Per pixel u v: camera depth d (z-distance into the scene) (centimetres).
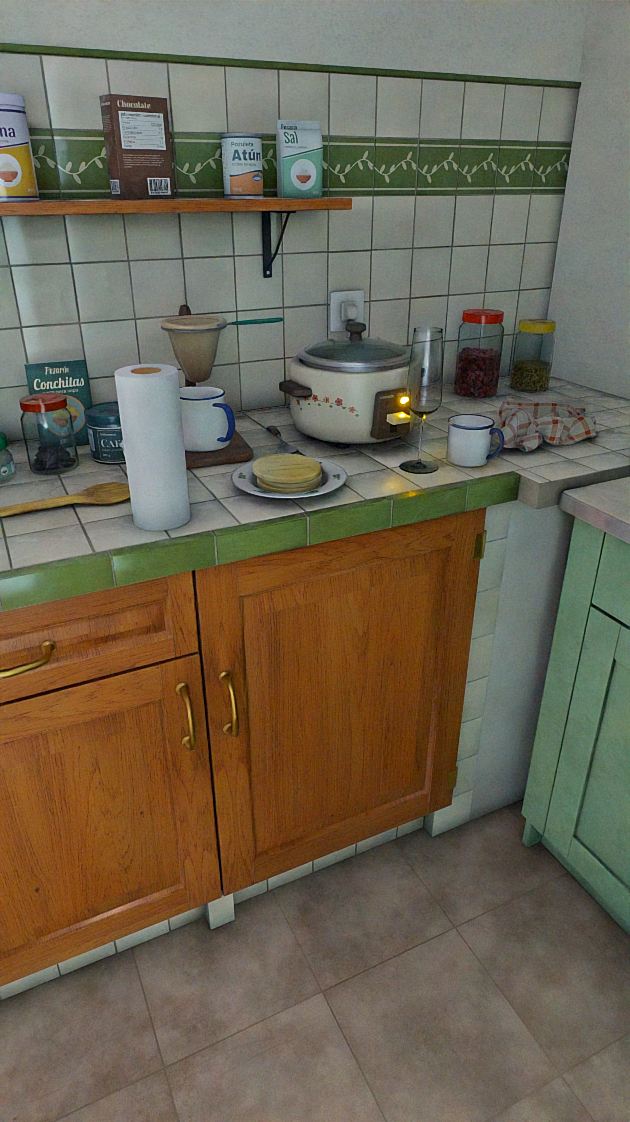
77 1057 124.9
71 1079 121.8
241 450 132.5
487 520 131.9
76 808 115.8
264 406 163.1
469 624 138.4
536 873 157.9
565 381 184.7
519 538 137.8
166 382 96.6
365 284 161.4
